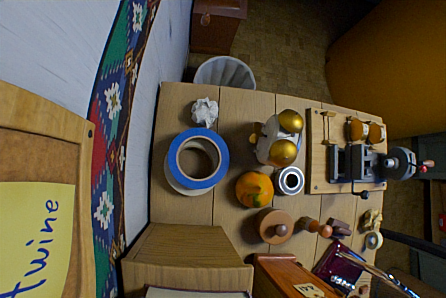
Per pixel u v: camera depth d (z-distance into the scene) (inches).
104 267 6.29
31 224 2.70
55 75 3.51
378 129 18.39
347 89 47.90
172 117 16.68
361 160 16.10
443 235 55.51
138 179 13.02
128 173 10.66
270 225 15.63
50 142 3.20
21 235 2.58
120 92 8.21
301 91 53.05
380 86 37.34
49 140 3.16
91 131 4.79
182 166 16.51
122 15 6.28
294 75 53.12
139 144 12.87
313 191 18.03
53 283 3.17
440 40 24.56
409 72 29.47
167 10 14.06
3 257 2.44
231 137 17.56
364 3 66.14
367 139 20.03
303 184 17.48
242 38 51.05
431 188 56.73
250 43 51.37
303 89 53.26
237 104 17.93
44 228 2.92
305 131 19.09
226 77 41.92
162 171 16.14
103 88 6.30
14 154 2.50
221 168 15.17
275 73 51.93
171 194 16.12
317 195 18.78
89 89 5.22
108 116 7.22
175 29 20.72
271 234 15.59
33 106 2.61
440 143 52.45
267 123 15.88
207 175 16.86
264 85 50.90
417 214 61.26
